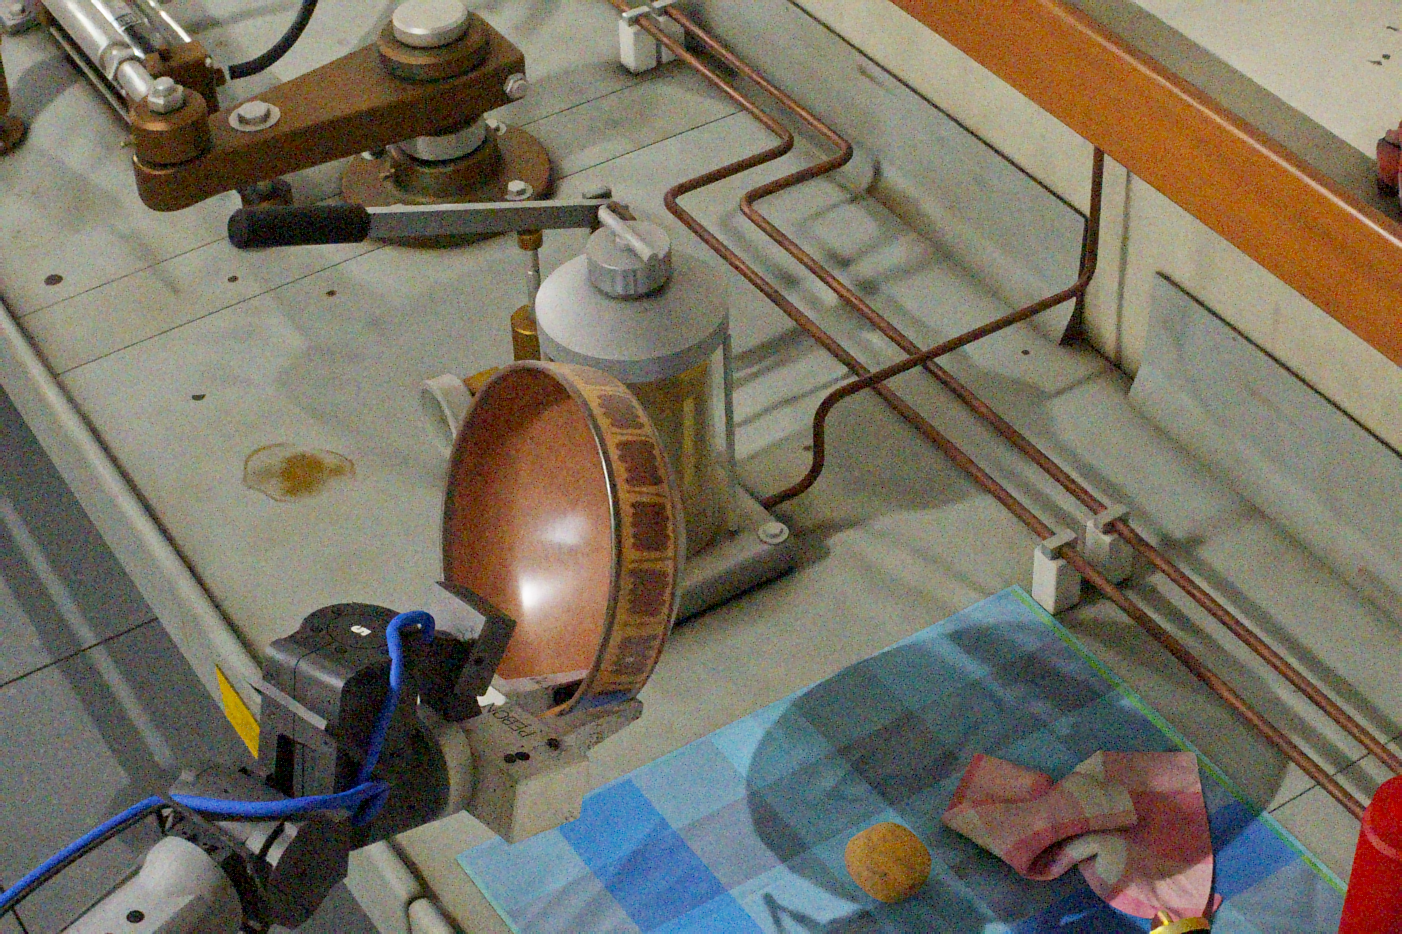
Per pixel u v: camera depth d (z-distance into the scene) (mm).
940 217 2075
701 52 2301
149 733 2504
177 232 2115
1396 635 1732
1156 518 1827
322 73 2055
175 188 1964
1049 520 1827
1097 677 1706
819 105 2181
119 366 1978
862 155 2144
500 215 1728
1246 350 1806
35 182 2179
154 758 2478
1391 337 1143
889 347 1981
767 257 2072
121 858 2378
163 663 2580
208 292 2050
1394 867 1384
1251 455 1839
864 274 2053
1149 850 1576
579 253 2080
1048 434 1900
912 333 1994
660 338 1629
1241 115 1274
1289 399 1783
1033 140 1942
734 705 1693
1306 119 1271
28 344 1975
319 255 2085
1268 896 1558
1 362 2026
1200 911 1541
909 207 2102
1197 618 1749
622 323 1630
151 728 2510
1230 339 1817
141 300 2043
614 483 1324
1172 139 1227
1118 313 1934
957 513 1834
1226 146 1193
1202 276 1825
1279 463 1817
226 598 1776
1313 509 1797
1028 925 1546
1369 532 1757
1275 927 1539
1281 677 1704
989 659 1721
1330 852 1585
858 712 1686
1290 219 1173
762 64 2237
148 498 1857
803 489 1831
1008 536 1815
